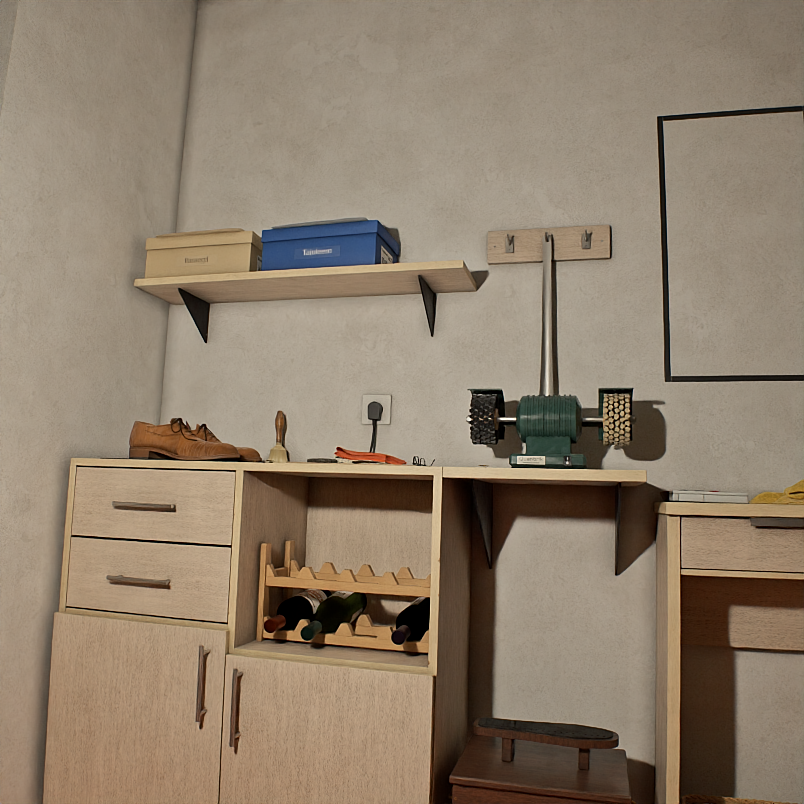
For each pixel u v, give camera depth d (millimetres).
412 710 1432
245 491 1632
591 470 1426
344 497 1961
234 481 1625
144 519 1672
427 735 1417
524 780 1397
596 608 1762
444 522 1527
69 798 1604
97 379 1878
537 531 1825
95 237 1868
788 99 1807
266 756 1497
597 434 1820
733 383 1751
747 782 1618
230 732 1487
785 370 1723
